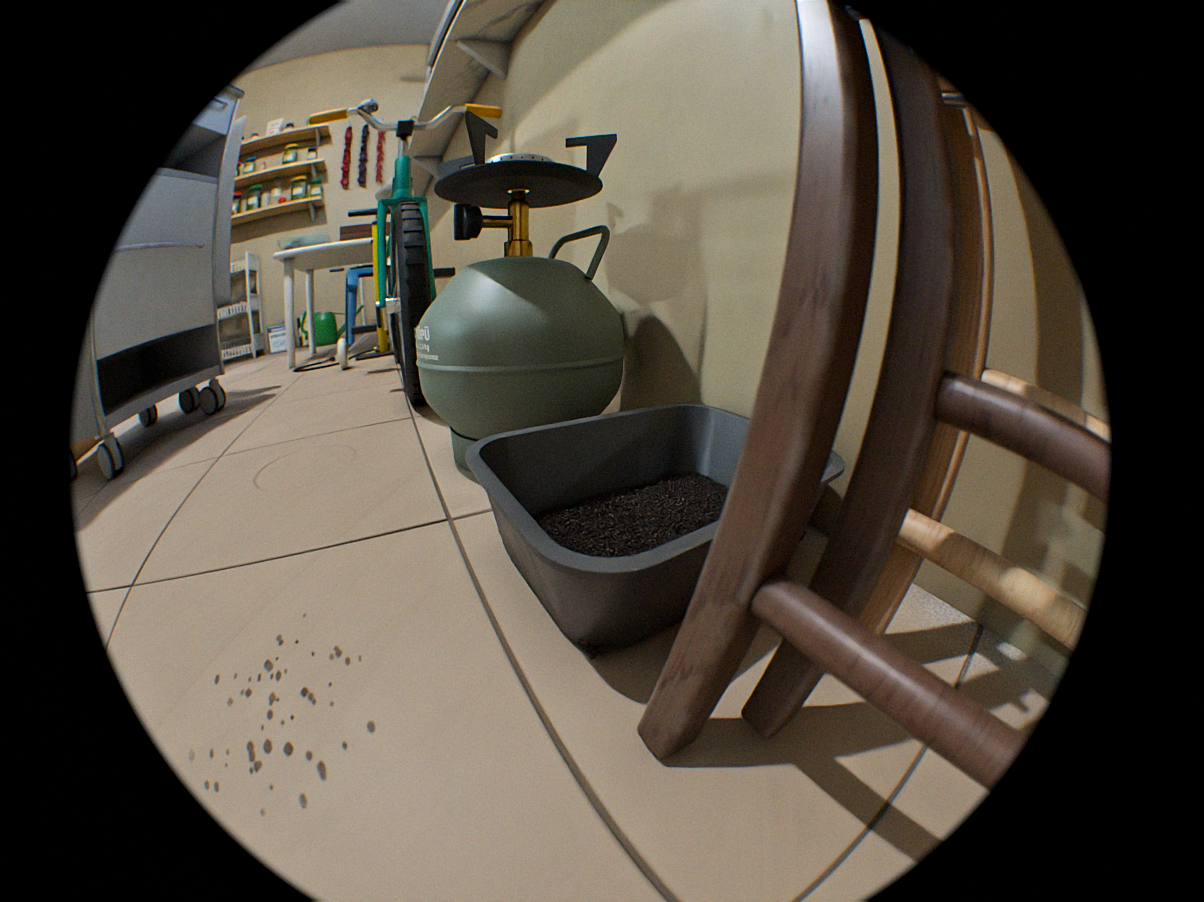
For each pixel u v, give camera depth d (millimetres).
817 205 76
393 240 601
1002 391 63
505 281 312
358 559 252
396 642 187
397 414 591
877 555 96
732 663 116
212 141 396
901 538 129
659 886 80
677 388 422
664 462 359
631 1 272
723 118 264
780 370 92
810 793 106
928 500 133
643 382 474
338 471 389
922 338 79
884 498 94
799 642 88
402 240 440
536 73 527
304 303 2225
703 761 130
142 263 313
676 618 199
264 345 2139
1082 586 84
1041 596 68
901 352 86
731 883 75
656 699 130
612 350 360
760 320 306
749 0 161
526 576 229
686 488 339
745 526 102
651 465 352
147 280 345
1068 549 101
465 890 73
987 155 91
